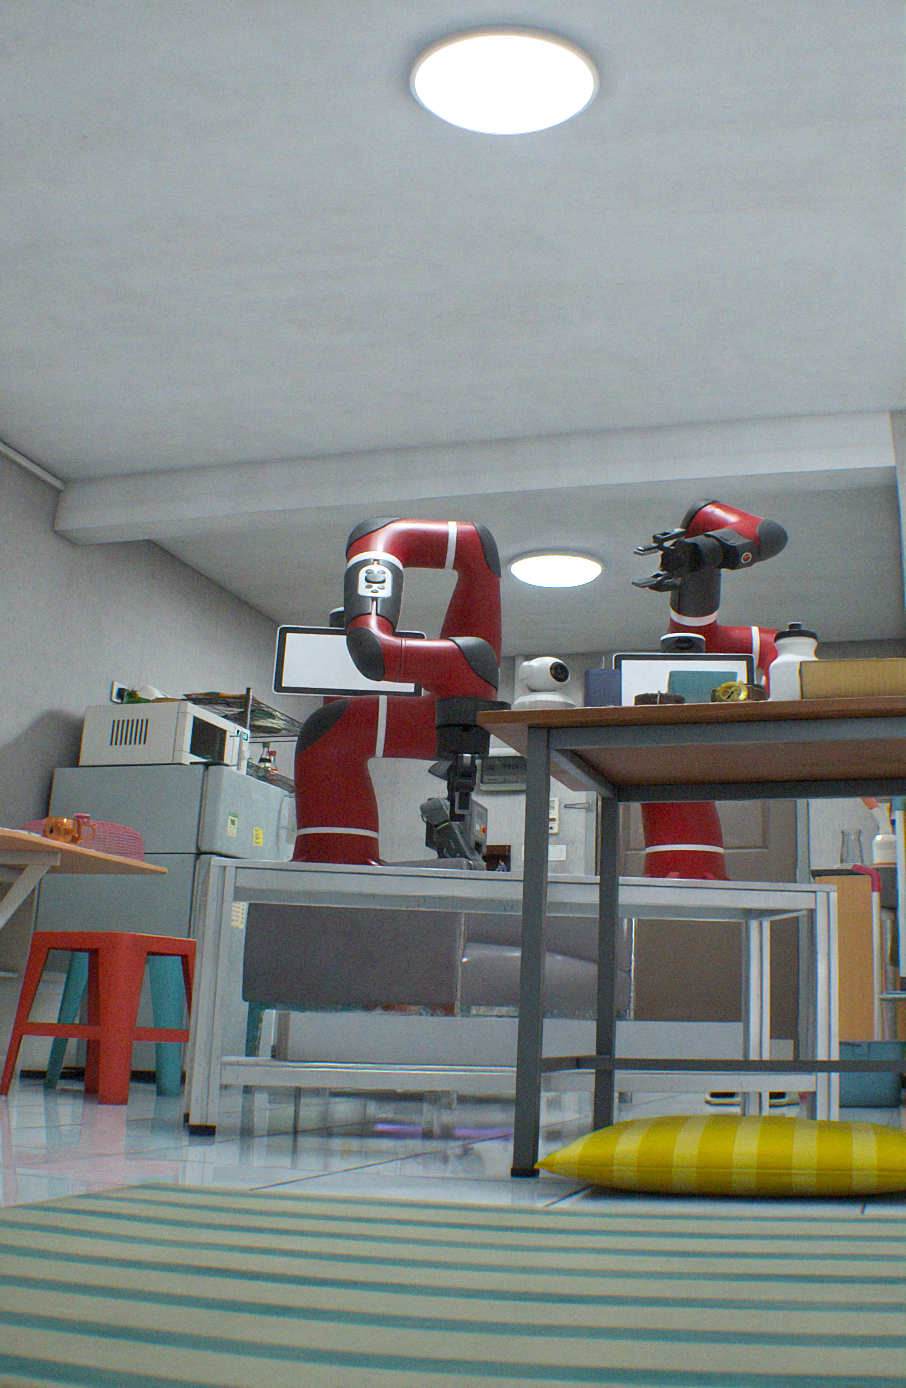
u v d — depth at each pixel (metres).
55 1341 0.688
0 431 4.280
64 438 4.333
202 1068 2.215
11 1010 3.845
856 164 2.776
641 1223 1.246
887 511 4.755
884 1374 0.655
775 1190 1.466
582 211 3.018
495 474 4.251
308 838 2.489
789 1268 0.999
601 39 2.412
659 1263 1.027
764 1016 2.706
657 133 2.709
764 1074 2.406
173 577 5.413
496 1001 3.353
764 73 2.488
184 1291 0.862
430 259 3.247
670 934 6.121
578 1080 2.318
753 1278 0.957
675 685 1.947
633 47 2.432
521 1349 0.725
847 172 2.808
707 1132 1.554
